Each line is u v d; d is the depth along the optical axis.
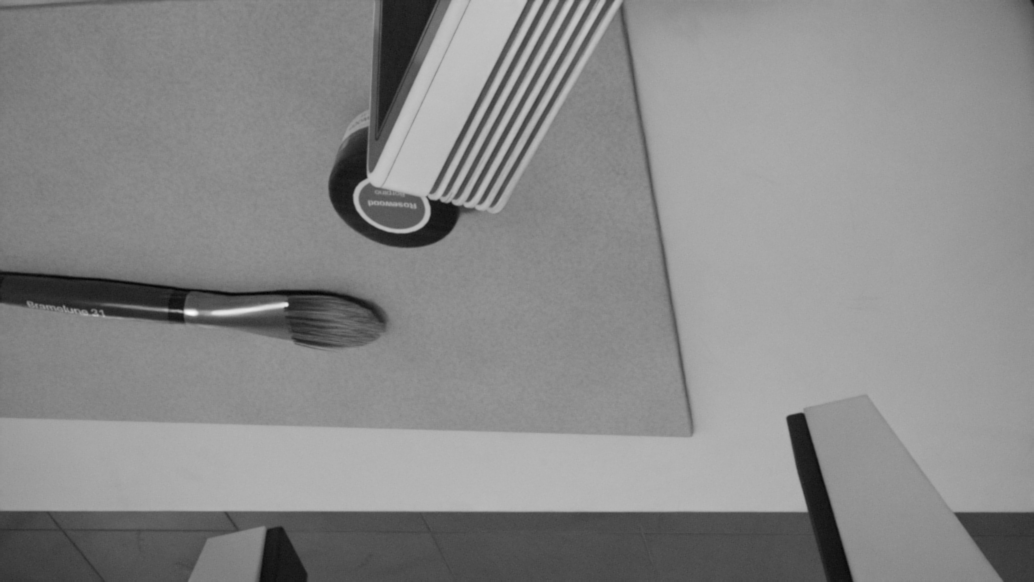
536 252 0.447
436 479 0.553
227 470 0.575
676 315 0.460
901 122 0.388
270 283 0.481
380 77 0.282
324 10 0.392
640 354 0.473
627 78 0.390
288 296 0.475
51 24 0.414
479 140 0.262
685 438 0.506
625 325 0.464
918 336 0.447
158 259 0.482
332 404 0.525
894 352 0.455
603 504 0.545
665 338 0.465
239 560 0.157
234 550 0.158
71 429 0.574
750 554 1.917
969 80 0.374
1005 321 0.436
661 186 0.421
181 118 0.432
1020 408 0.463
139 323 0.510
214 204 0.457
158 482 0.592
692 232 0.432
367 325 0.476
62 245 0.486
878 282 0.433
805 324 0.453
